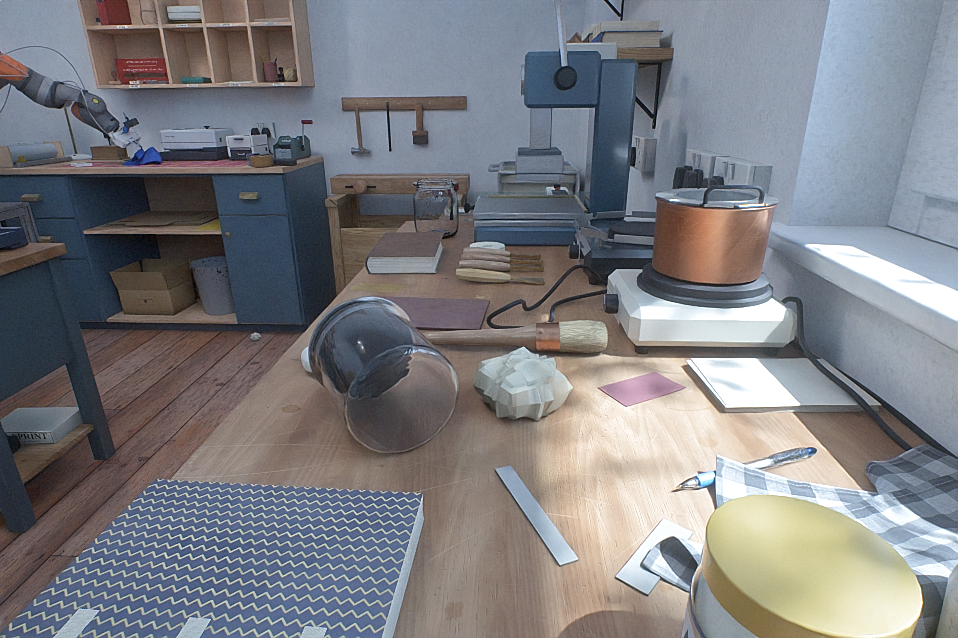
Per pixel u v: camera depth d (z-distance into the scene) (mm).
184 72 3149
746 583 225
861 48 684
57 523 1706
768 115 828
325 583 322
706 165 992
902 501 399
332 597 312
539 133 1192
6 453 1601
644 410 544
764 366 613
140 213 3355
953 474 412
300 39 2982
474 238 1177
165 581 323
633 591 342
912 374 524
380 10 3055
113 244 3186
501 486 437
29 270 1683
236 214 2862
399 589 328
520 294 879
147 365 2752
